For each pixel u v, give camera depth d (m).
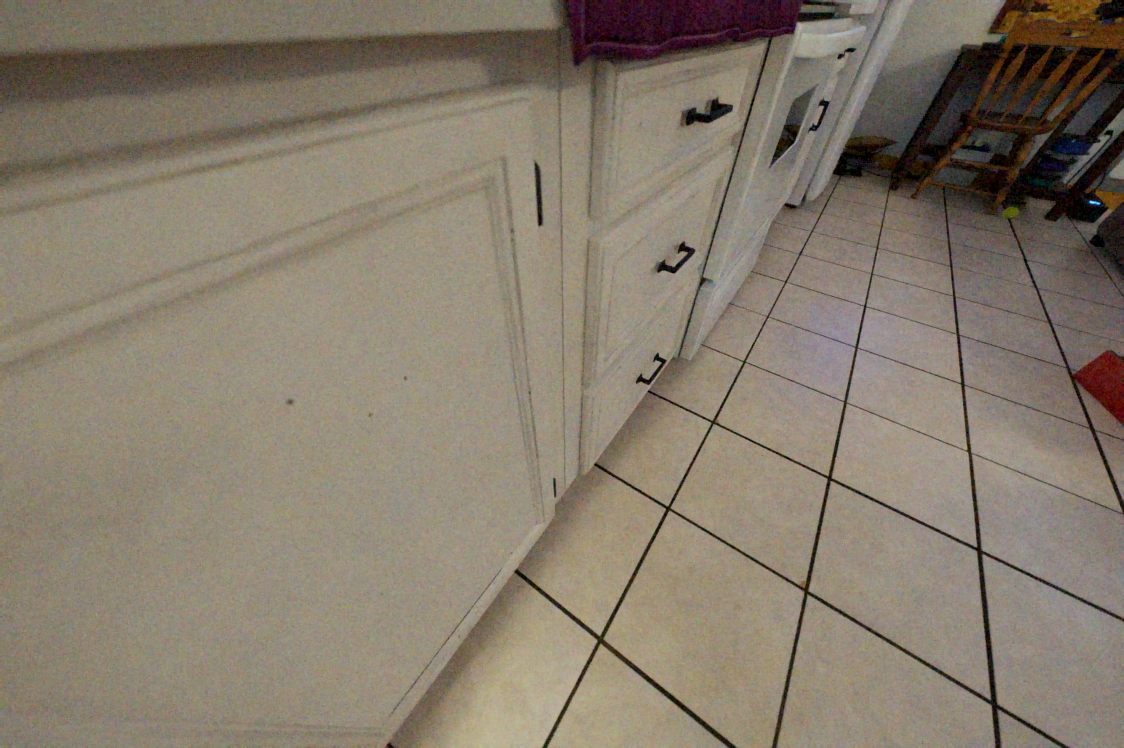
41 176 0.119
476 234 0.286
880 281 1.687
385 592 0.382
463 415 0.369
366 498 0.304
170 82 0.142
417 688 0.540
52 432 0.146
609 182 0.404
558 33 0.289
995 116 2.221
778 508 0.914
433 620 0.505
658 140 0.476
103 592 0.181
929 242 1.983
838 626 0.742
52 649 0.174
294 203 0.174
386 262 0.233
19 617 0.160
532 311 0.381
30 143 0.123
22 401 0.136
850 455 1.027
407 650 0.477
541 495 0.646
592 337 0.557
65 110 0.126
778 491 0.946
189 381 0.175
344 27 0.144
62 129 0.127
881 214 2.239
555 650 0.705
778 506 0.917
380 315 0.245
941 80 2.475
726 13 0.384
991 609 0.769
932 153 2.647
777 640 0.723
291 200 0.173
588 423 0.711
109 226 0.132
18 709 0.172
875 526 0.887
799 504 0.922
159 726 0.231
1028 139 2.066
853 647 0.718
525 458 0.539
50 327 0.131
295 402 0.222
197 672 0.241
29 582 0.158
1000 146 2.496
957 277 1.728
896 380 1.239
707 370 1.252
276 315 0.194
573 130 0.349
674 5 0.314
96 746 0.201
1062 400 1.191
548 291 0.428
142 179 0.135
